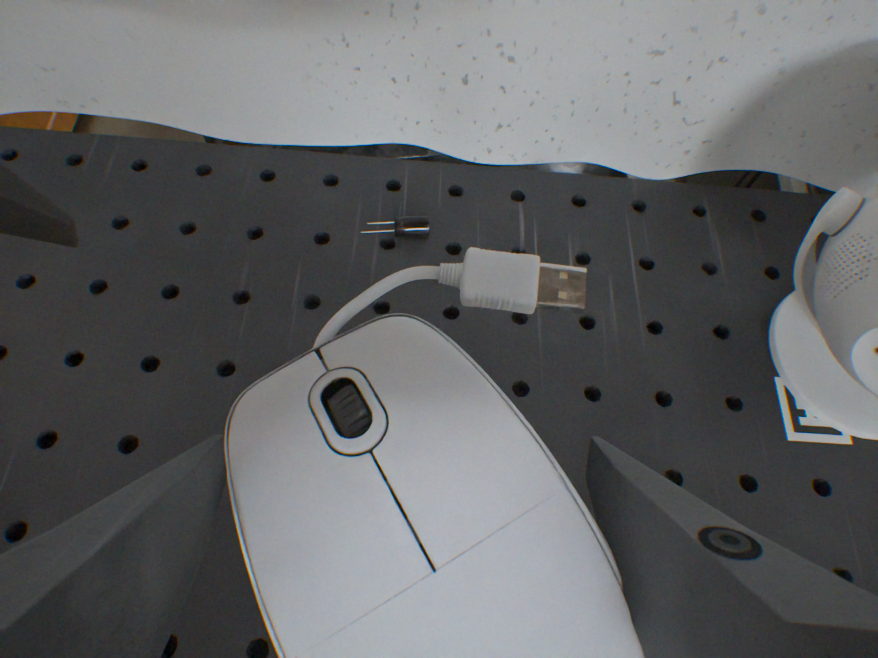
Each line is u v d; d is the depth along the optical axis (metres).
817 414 0.410
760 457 0.398
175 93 0.451
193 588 0.341
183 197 0.457
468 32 0.391
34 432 0.373
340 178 0.475
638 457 0.393
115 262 0.429
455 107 0.448
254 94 0.439
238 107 0.451
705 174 1.328
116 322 0.409
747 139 0.472
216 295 0.423
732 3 0.359
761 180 1.116
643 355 0.425
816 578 0.077
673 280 0.455
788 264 0.469
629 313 0.440
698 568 0.085
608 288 0.448
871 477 0.398
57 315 0.408
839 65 0.409
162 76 0.439
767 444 0.403
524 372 0.413
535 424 0.398
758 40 0.377
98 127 1.484
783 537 0.376
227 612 0.337
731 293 0.454
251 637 0.332
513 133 0.461
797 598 0.073
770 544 0.085
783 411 0.414
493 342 0.422
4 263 0.422
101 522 0.087
